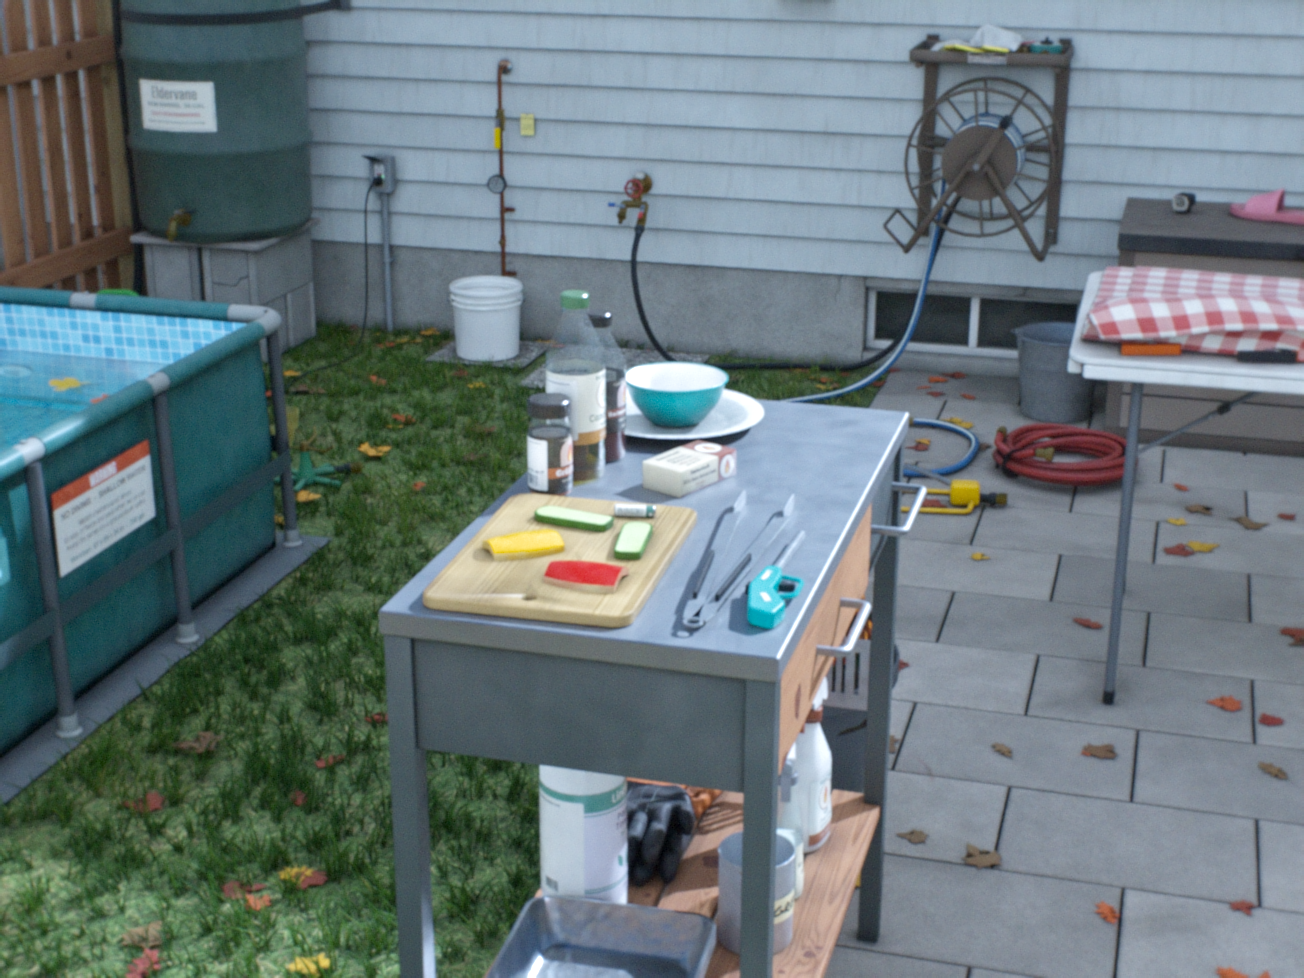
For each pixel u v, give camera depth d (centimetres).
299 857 330.6
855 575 247.2
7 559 353.3
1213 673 402.1
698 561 222.9
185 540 409.9
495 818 343.6
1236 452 541.2
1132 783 364.1
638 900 270.9
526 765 353.7
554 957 254.3
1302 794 352.1
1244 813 345.3
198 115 592.5
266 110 599.8
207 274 619.3
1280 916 313.0
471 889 314.0
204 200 602.0
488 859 330.1
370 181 647.2
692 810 281.6
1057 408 564.8
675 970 251.5
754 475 251.9
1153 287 411.1
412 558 463.4
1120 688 394.7
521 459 534.7
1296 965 299.7
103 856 326.9
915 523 486.3
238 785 355.0
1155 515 492.1
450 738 213.2
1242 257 524.4
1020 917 312.5
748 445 263.9
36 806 341.3
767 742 201.4
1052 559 462.8
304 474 512.8
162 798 348.9
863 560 252.8
